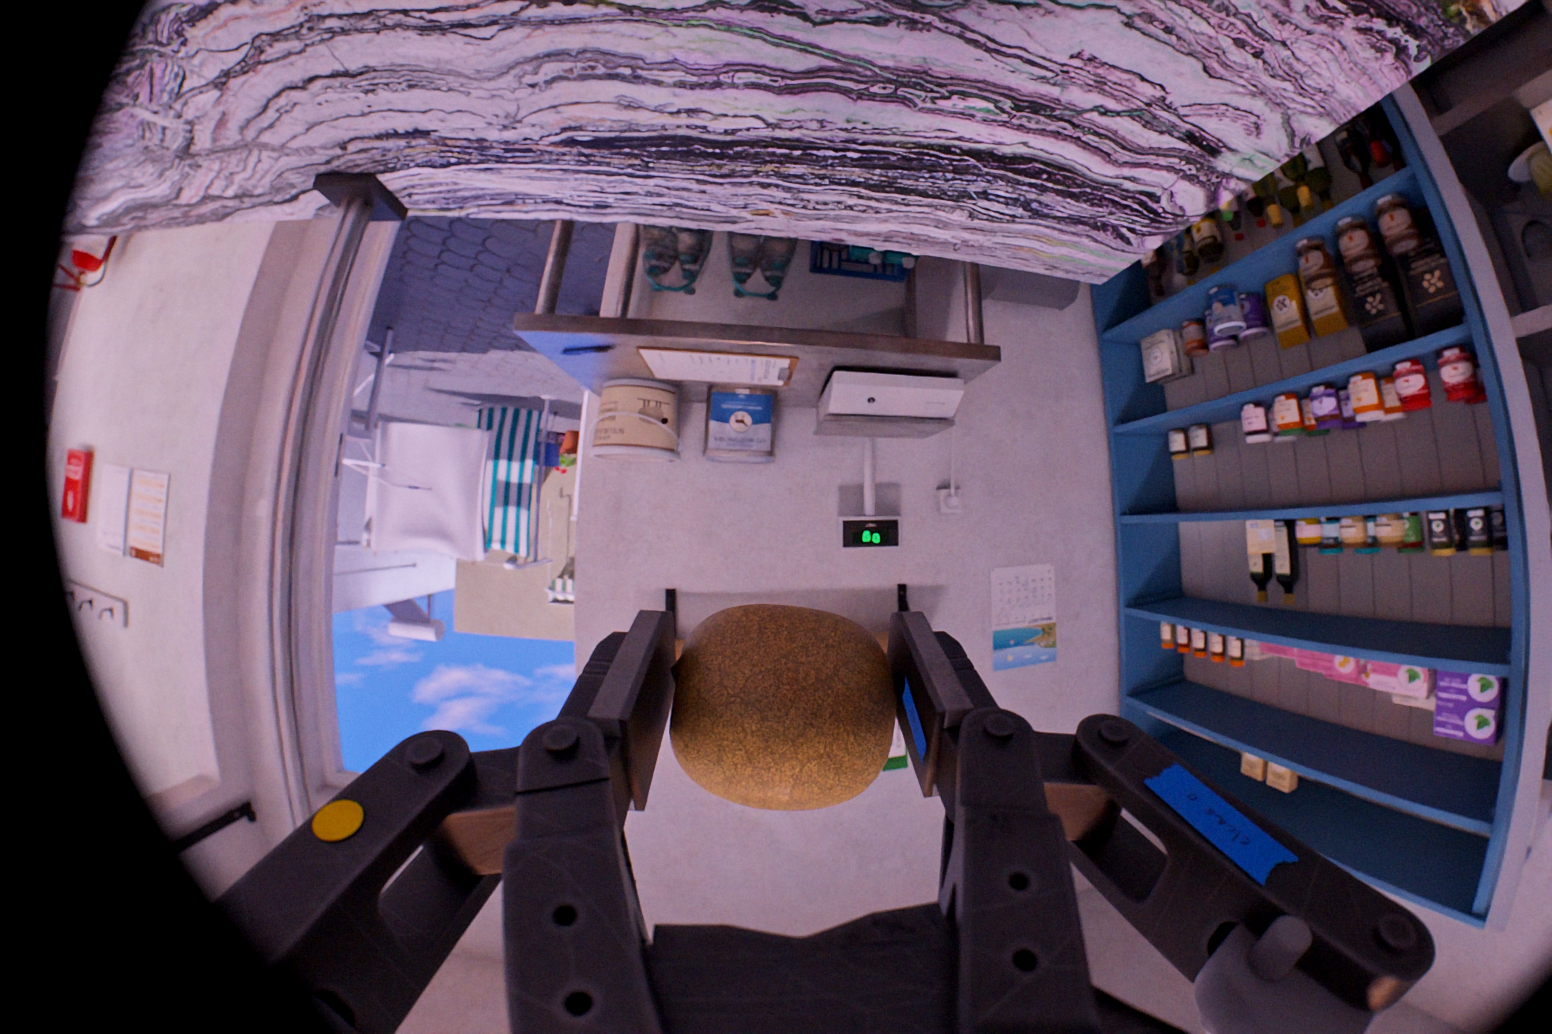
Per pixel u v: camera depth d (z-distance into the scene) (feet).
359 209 0.870
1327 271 3.152
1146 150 1.011
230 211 0.766
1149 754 0.209
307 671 2.892
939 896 0.184
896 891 3.868
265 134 0.602
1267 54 0.703
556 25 0.627
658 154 0.993
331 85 0.574
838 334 3.068
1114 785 0.197
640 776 0.214
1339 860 2.217
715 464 4.394
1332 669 2.855
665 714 0.284
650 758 0.238
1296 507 3.456
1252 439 3.830
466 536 12.034
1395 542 2.588
